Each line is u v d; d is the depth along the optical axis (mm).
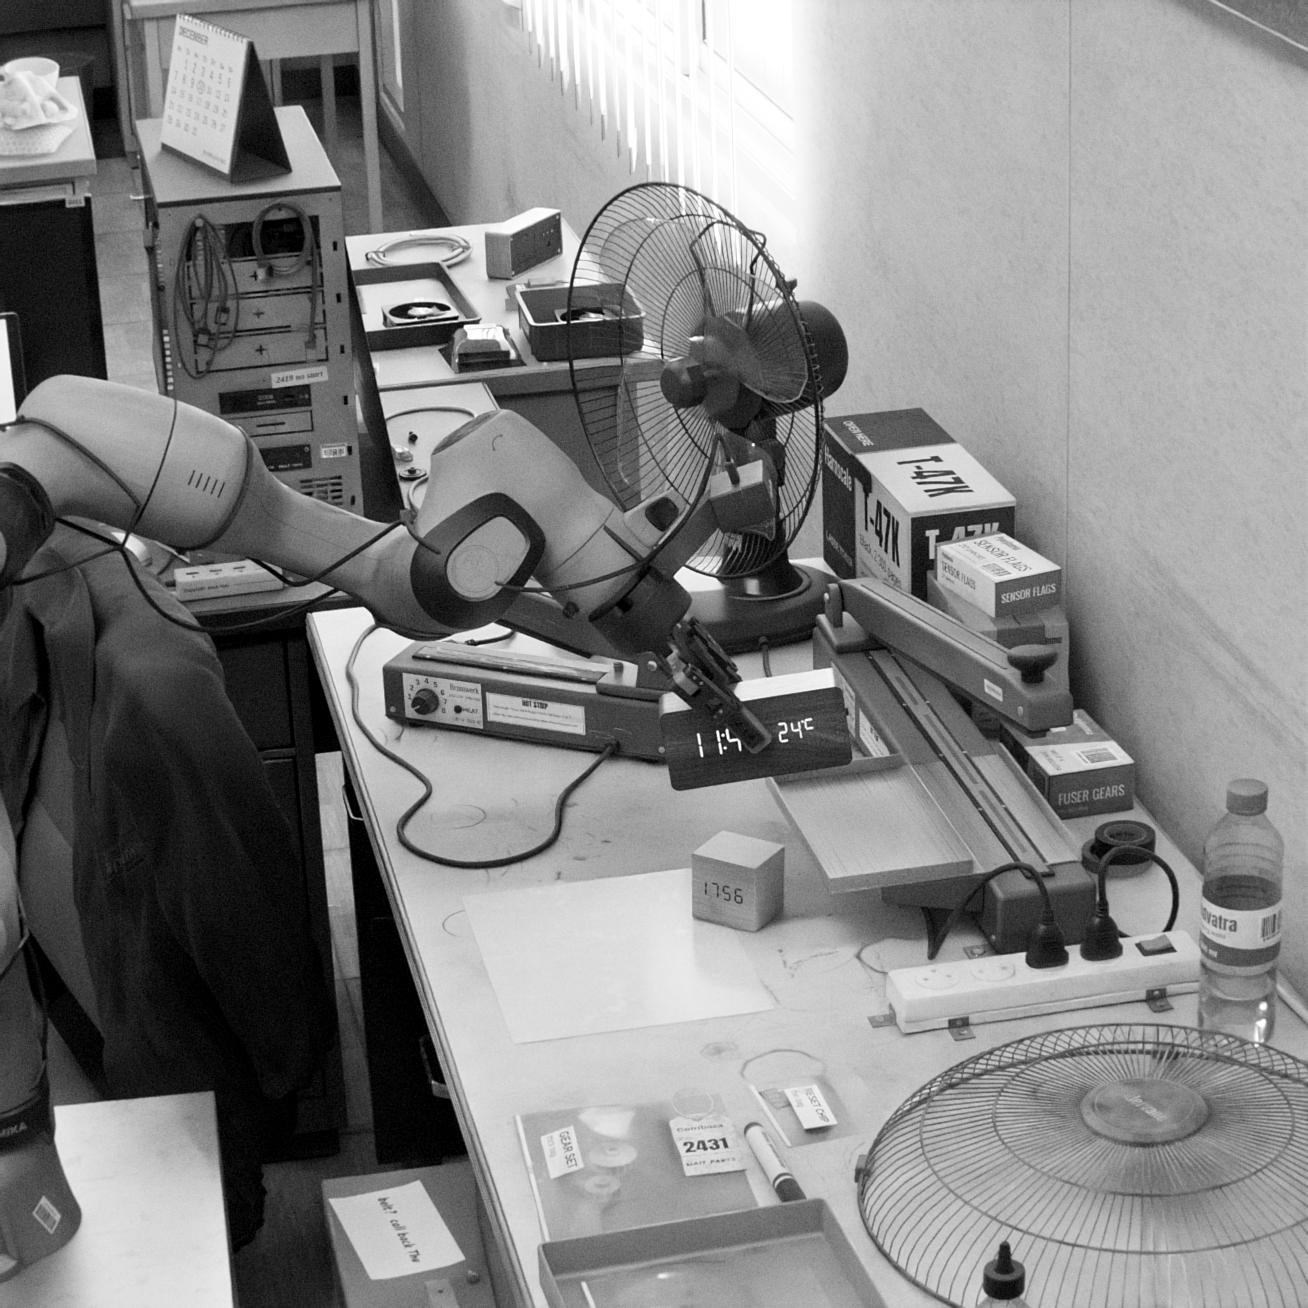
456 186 7440
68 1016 3725
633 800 3070
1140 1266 2217
